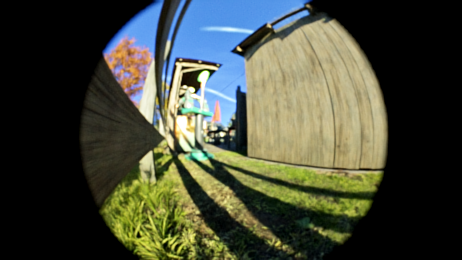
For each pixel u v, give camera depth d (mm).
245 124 3190
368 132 384
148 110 539
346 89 549
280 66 1187
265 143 1468
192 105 1620
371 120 345
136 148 173
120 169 83
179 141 2163
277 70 1237
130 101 121
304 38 775
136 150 172
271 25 1013
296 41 887
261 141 1528
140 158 200
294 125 1109
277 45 1151
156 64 294
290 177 709
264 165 1216
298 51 914
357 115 487
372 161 318
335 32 370
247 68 1741
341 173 567
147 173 519
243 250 181
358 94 439
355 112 504
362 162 425
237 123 2941
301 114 1029
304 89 965
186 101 1575
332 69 625
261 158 1521
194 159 1529
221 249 186
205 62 2334
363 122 432
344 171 578
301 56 902
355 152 510
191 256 134
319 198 380
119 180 73
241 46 1653
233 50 1816
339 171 614
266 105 1444
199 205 446
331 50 547
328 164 756
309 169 872
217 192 588
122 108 93
